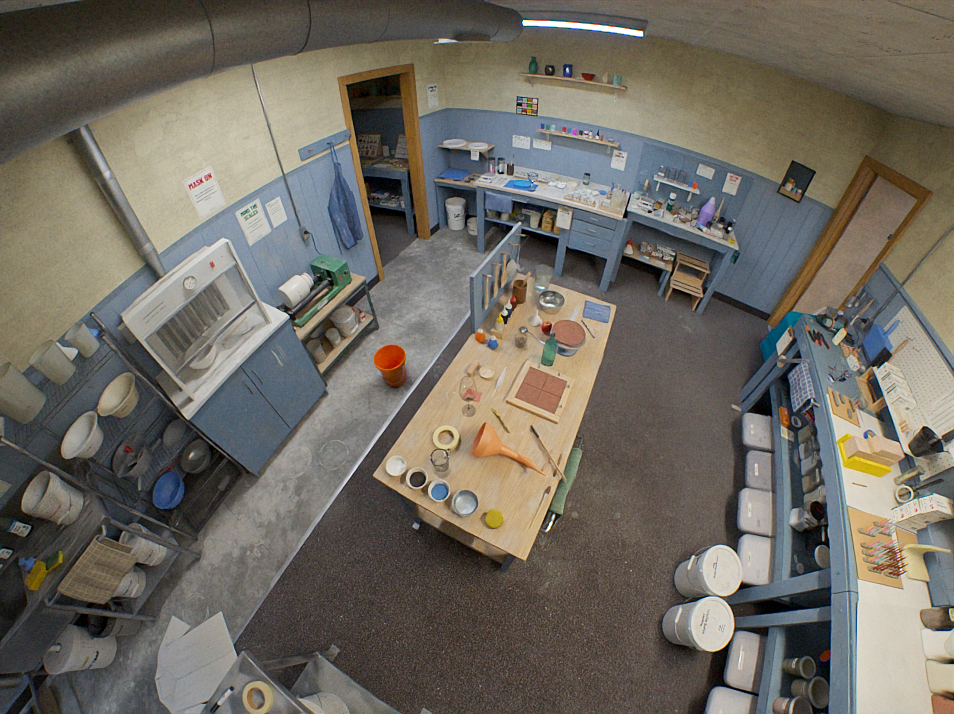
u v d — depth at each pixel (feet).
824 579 2.953
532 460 4.579
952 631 1.459
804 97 5.372
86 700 3.150
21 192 2.351
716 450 7.294
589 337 6.077
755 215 8.441
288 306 7.684
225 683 2.439
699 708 3.750
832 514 3.266
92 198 3.348
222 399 5.611
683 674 4.237
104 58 0.906
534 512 4.099
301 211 7.824
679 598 5.223
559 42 7.964
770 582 4.284
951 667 1.305
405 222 15.053
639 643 4.784
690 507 6.451
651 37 6.623
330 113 7.204
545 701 4.287
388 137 13.518
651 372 9.019
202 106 4.407
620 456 7.435
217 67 1.586
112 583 3.477
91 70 0.884
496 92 10.136
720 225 9.072
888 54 1.499
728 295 10.840
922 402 3.092
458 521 4.057
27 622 2.240
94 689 3.335
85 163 3.034
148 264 4.624
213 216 5.691
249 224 6.587
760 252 9.088
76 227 3.265
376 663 4.776
